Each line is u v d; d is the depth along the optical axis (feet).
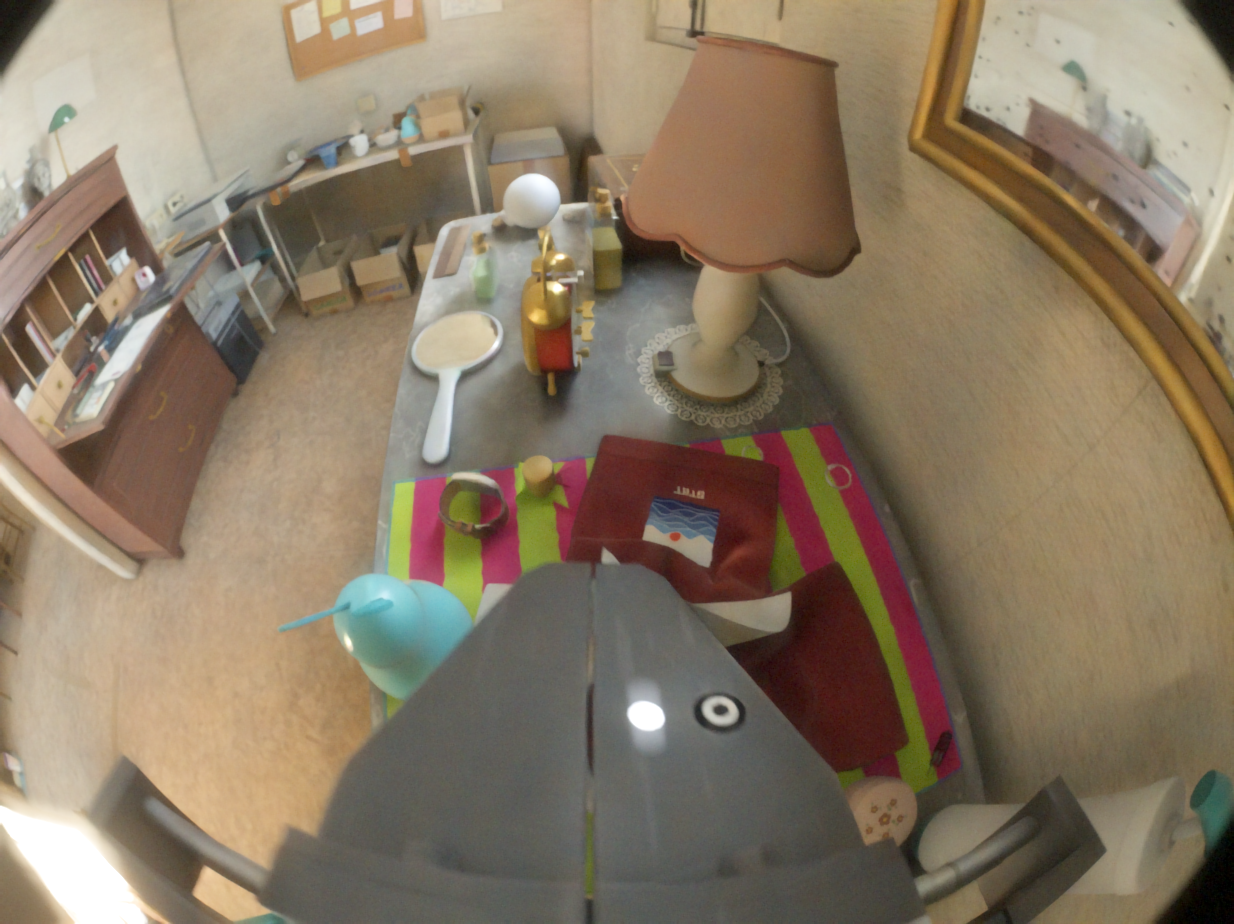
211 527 4.104
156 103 2.797
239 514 4.244
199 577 3.695
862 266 1.292
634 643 0.245
